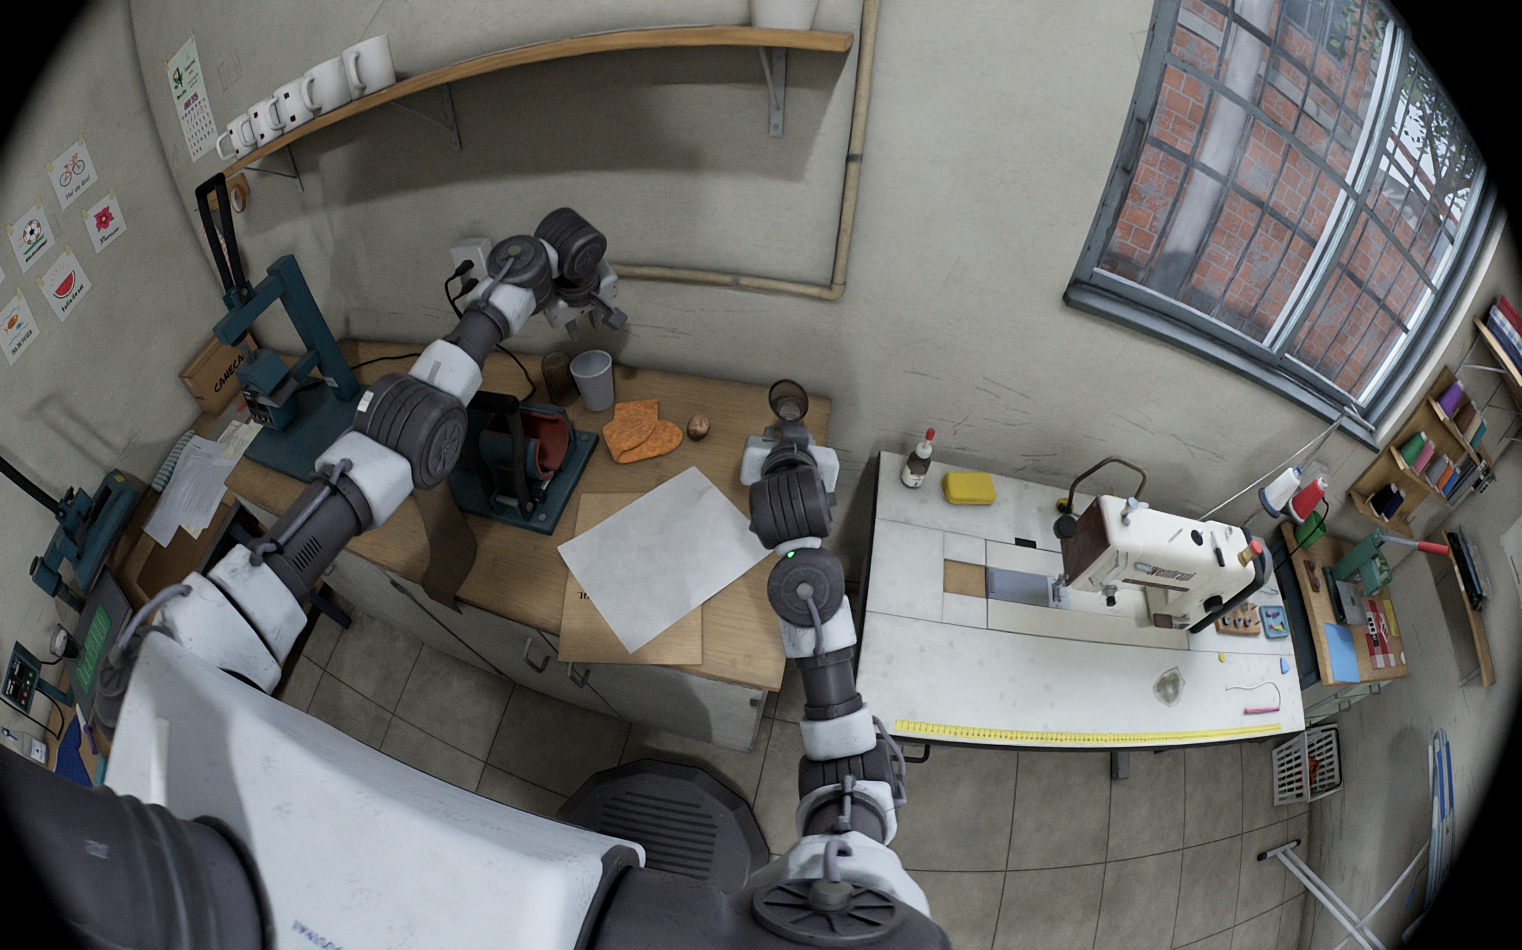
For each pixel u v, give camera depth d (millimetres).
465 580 742
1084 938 828
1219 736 576
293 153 697
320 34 468
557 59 568
